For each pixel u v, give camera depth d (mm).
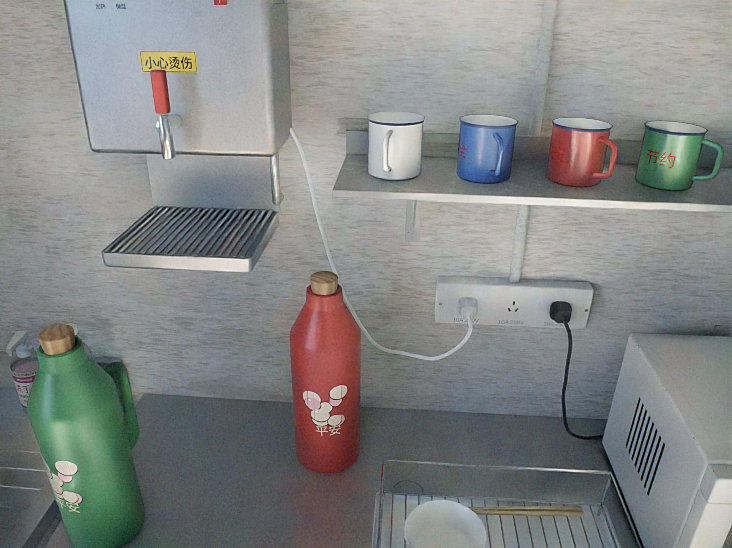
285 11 911
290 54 968
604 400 1225
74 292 1207
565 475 1096
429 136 976
